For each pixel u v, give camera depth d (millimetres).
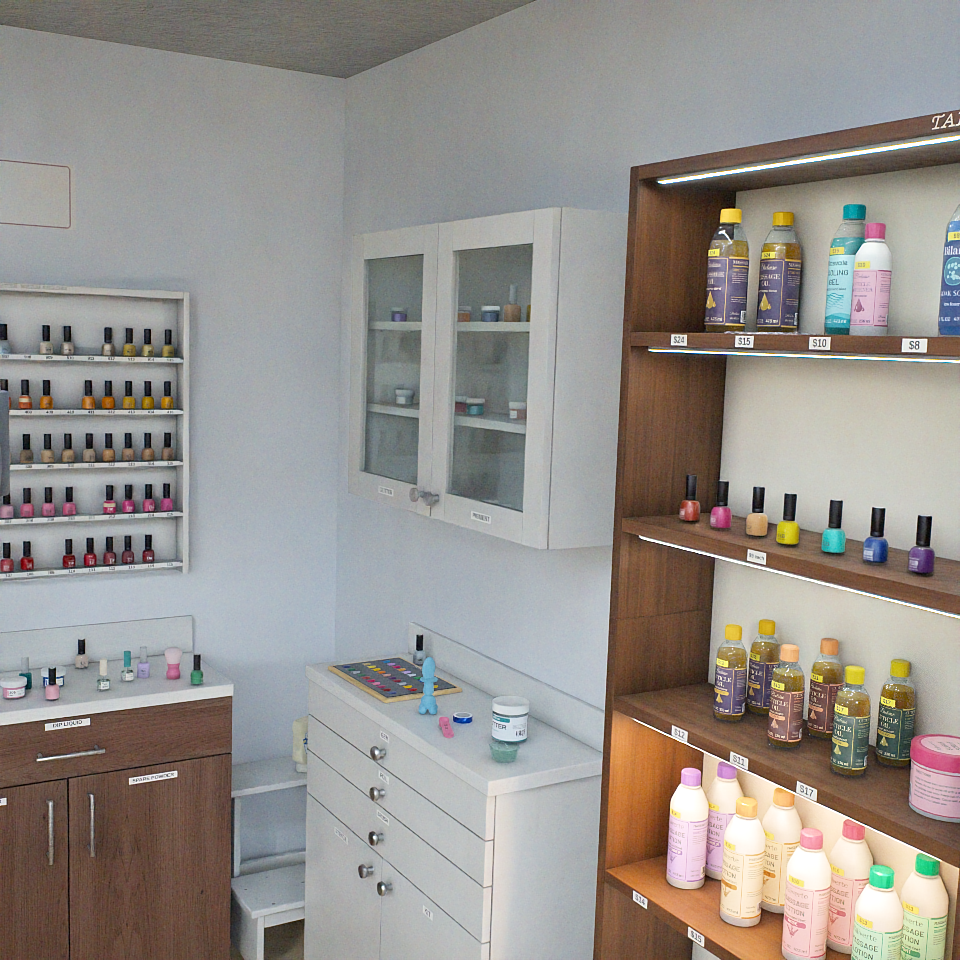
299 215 3258
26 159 2882
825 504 1821
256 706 3364
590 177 2330
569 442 2171
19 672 2981
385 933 2558
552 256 2106
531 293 2162
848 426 1777
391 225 3070
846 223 1768
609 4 2261
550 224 2103
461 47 2738
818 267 1818
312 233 3283
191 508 3198
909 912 1624
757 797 1968
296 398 3317
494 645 2697
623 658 1957
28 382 2902
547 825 2250
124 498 3089
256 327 3232
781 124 1892
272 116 3186
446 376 2441
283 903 3030
